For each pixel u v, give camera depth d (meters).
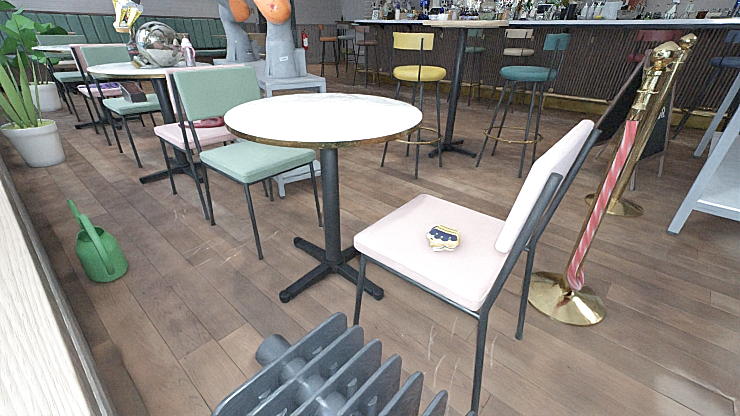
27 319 0.569
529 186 0.610
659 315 1.362
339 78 6.946
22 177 2.417
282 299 1.361
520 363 1.155
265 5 1.771
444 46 5.460
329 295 1.424
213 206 2.091
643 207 2.164
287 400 0.449
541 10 5.822
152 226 1.880
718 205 1.711
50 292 1.151
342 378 0.461
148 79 6.153
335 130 0.988
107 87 3.008
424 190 2.339
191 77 1.532
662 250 1.755
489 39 4.955
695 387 1.099
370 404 0.458
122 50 2.641
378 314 1.337
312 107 1.249
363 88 5.945
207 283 1.481
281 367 0.480
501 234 0.687
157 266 1.578
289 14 1.869
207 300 1.392
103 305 1.363
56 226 1.867
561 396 1.058
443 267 0.886
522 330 1.221
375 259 0.984
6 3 3.381
